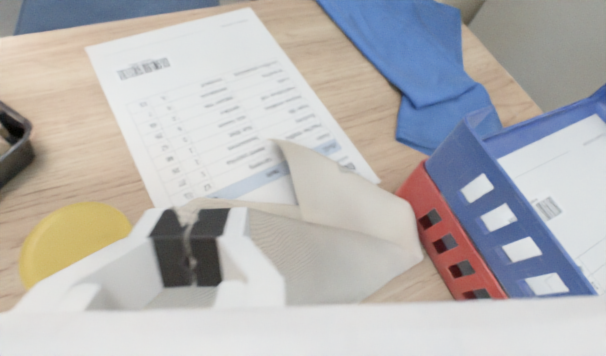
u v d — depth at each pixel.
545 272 0.195
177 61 0.371
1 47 0.346
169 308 0.146
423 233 0.300
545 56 0.710
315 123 0.358
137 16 0.773
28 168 0.290
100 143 0.311
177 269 0.087
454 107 0.395
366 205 0.302
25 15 0.726
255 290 0.064
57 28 0.716
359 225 0.300
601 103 0.340
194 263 0.090
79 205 0.220
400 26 0.458
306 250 0.168
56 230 0.210
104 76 0.347
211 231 0.085
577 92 0.674
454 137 0.229
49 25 0.715
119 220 0.218
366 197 0.304
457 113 0.392
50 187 0.285
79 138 0.310
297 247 0.160
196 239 0.083
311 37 0.425
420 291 0.290
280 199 0.310
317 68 0.400
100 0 0.775
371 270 0.241
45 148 0.301
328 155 0.341
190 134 0.329
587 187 0.283
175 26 0.397
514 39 0.759
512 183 0.198
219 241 0.081
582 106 0.334
